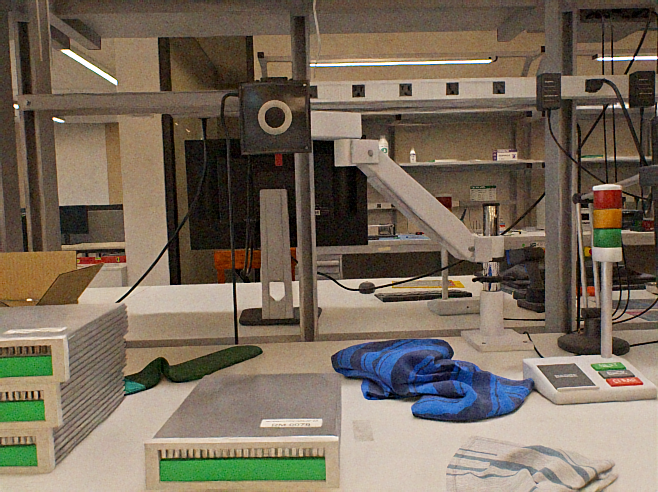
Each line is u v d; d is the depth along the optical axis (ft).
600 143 13.157
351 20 4.839
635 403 2.648
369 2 4.224
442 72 12.920
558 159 3.980
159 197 12.922
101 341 2.554
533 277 4.994
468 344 3.811
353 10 4.247
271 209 4.556
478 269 13.283
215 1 4.187
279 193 4.546
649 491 1.861
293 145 2.932
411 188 3.502
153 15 4.230
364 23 4.930
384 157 3.413
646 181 2.854
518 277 5.999
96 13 4.167
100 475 2.084
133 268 13.022
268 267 4.591
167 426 2.102
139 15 4.221
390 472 2.043
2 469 2.116
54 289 3.171
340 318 4.790
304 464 1.953
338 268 10.703
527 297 4.973
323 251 10.650
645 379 2.742
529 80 3.777
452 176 13.102
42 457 2.112
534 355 3.501
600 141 13.153
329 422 2.096
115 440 2.396
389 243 10.656
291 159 4.744
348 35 12.792
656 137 3.104
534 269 5.010
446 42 12.874
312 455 1.977
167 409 2.747
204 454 1.971
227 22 4.798
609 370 2.822
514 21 4.740
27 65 3.922
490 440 2.280
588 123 13.113
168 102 3.852
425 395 2.660
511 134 12.911
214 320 4.858
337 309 5.198
